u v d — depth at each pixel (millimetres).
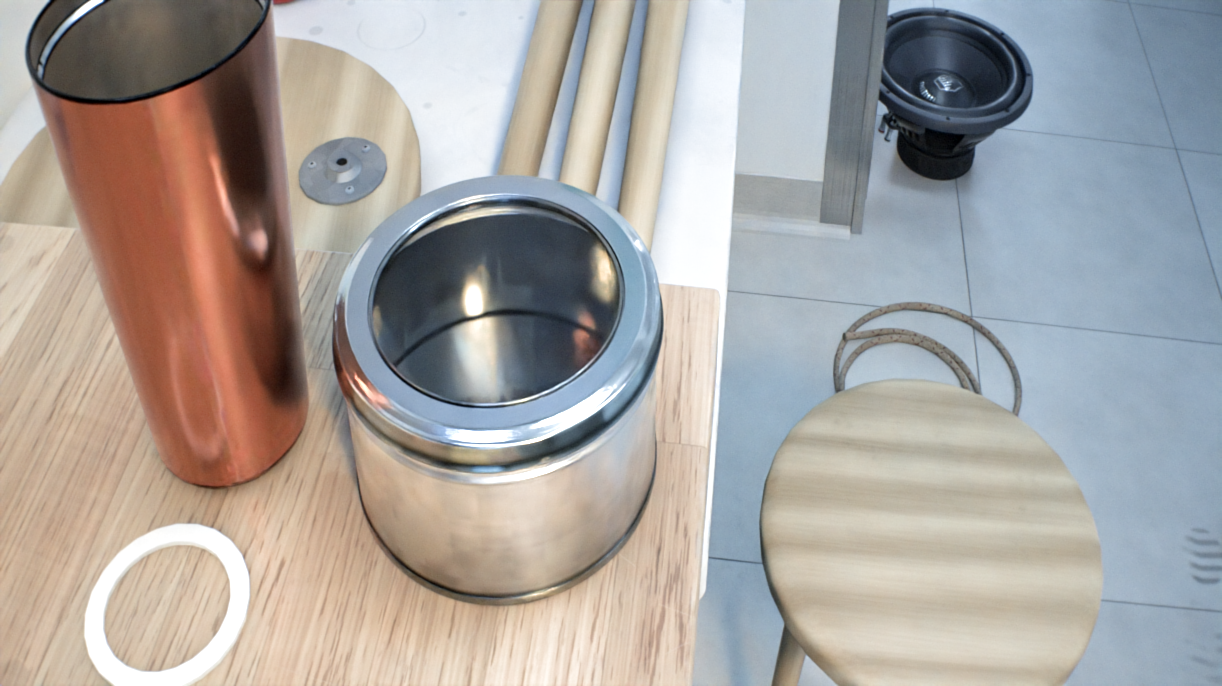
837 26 1885
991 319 1944
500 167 857
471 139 920
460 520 428
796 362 1888
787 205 2068
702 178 887
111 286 429
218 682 430
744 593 1621
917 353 1897
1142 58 2428
